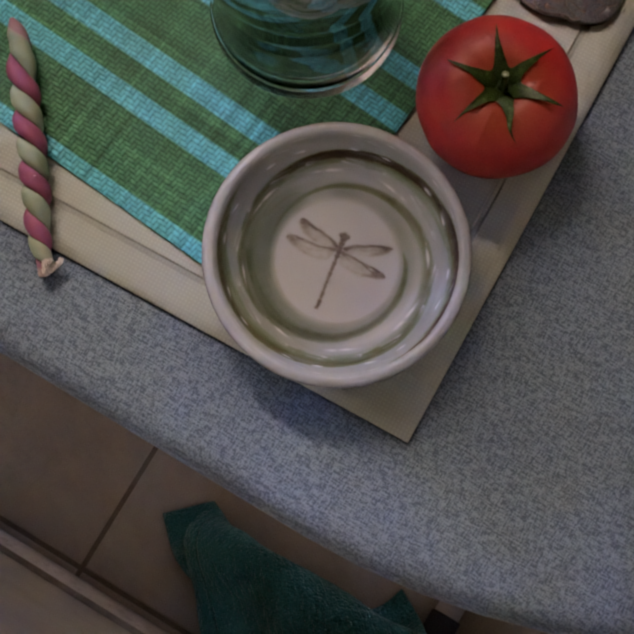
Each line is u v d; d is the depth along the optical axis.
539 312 0.612
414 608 1.459
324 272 0.604
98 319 0.614
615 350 0.609
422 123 0.596
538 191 0.618
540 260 0.615
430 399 0.605
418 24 0.630
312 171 0.607
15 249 0.620
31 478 1.486
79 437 1.492
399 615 1.452
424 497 0.600
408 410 0.604
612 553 0.595
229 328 0.585
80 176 0.621
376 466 0.602
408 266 0.605
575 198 0.620
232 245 0.600
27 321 0.615
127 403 0.609
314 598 1.387
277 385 0.608
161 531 1.475
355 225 0.608
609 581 0.593
